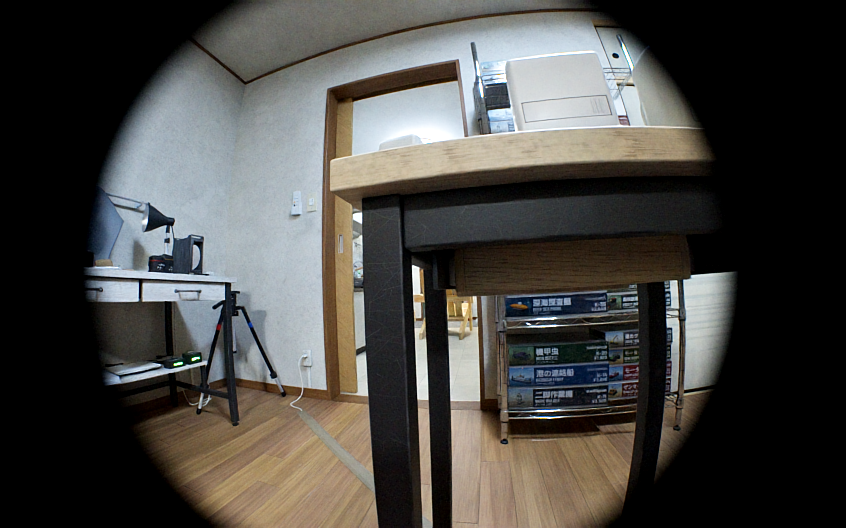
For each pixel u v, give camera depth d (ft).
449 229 0.614
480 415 4.122
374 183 0.579
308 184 5.449
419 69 5.048
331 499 2.285
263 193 5.736
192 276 3.245
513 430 3.533
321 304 5.176
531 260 0.821
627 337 3.122
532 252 0.821
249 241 5.734
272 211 5.630
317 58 5.726
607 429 3.131
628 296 3.158
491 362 4.362
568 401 3.102
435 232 0.622
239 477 2.475
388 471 0.591
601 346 3.085
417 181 0.571
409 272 0.678
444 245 0.620
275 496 2.250
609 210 0.532
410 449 0.588
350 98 5.854
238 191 5.943
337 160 0.604
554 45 4.412
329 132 5.491
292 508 2.106
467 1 4.461
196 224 5.136
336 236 5.656
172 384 4.140
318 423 3.987
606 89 0.534
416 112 8.434
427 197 0.632
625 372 3.097
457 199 0.615
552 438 3.176
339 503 2.233
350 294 5.487
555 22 4.422
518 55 4.577
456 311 11.954
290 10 4.387
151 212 3.415
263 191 5.741
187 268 3.375
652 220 0.506
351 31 5.163
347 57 5.509
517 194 0.583
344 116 5.849
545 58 0.581
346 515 2.072
